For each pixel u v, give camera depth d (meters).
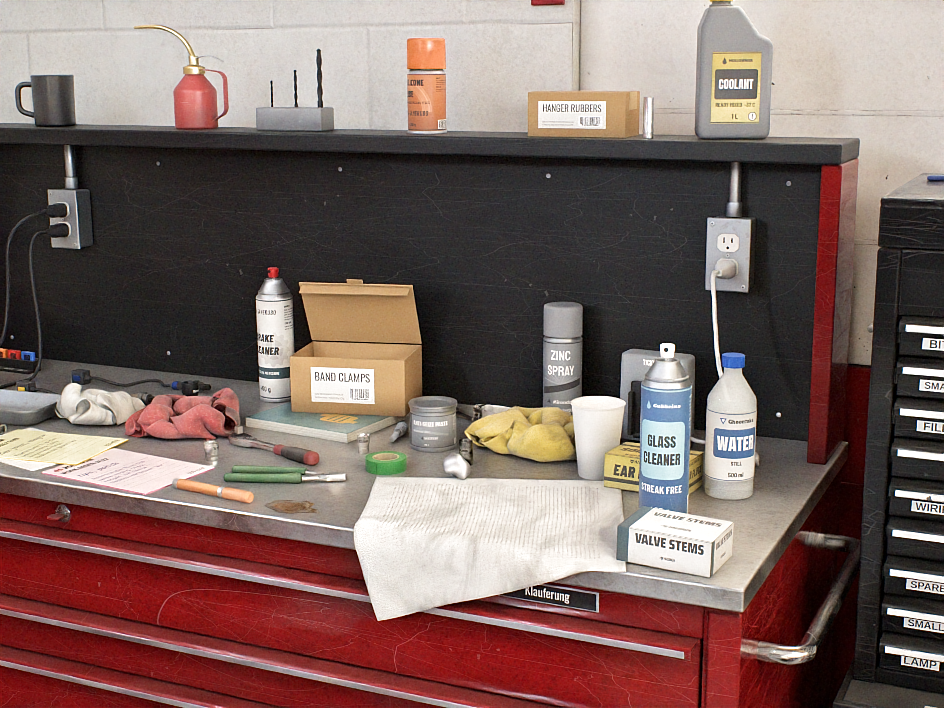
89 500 1.986
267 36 2.590
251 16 2.596
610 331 2.299
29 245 2.795
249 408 2.429
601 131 2.140
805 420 2.189
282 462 2.102
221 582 1.942
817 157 1.972
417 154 2.385
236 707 1.950
